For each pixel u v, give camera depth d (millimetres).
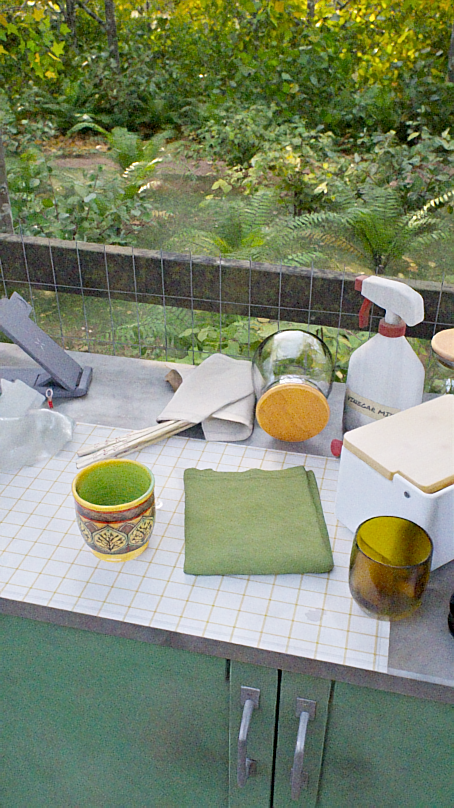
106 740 883
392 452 766
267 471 927
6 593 751
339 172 4764
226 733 817
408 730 740
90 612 729
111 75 7625
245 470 939
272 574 776
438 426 812
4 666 854
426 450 770
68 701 860
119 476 820
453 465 747
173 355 3098
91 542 770
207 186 5575
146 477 798
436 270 3966
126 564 789
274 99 6883
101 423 1038
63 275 1260
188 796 903
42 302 3551
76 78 7943
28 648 825
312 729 767
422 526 722
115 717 853
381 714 737
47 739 914
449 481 736
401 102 6552
